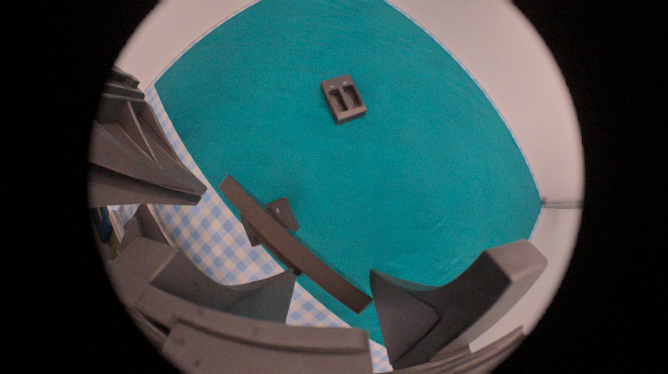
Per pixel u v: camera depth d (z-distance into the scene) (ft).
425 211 1.083
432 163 1.115
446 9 0.941
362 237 1.032
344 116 1.002
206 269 0.923
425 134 1.129
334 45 1.128
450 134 1.151
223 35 1.062
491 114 1.223
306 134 1.053
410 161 1.101
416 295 0.187
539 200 1.233
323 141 1.059
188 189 0.289
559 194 1.001
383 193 1.066
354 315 0.983
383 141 1.094
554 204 1.071
